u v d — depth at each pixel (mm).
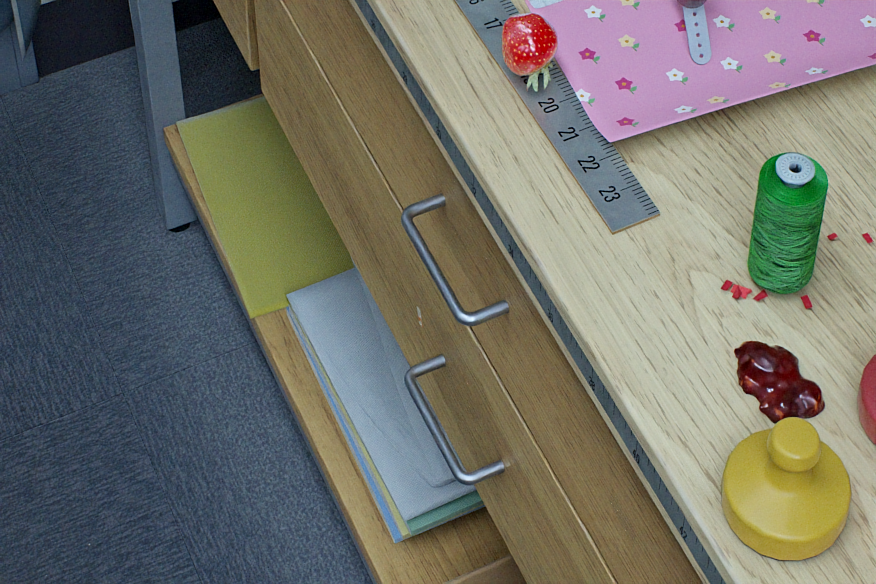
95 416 2212
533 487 1282
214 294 2330
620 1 1244
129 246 2380
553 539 1273
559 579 1285
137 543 2102
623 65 1205
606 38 1222
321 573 2076
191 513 2127
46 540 2104
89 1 2536
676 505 1009
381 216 1439
